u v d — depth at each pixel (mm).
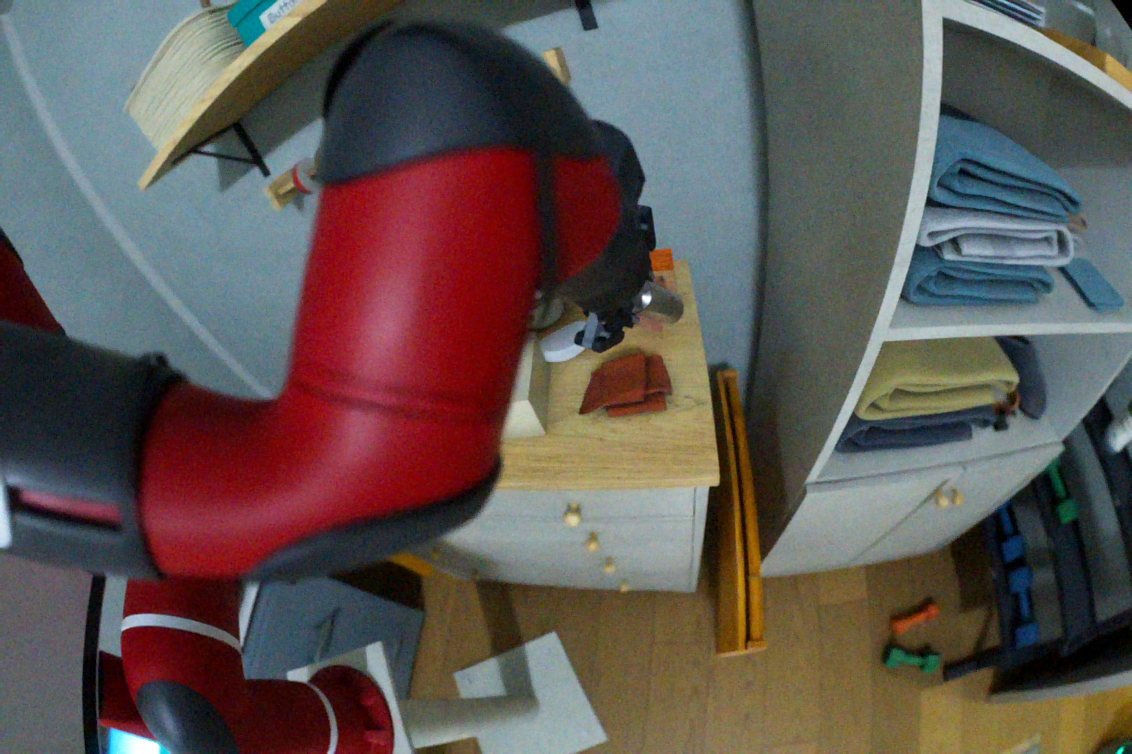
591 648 1109
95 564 56
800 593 1005
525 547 842
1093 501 341
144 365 81
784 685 849
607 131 184
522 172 104
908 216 208
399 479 107
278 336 1084
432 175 92
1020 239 206
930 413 433
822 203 365
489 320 112
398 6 386
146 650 167
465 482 127
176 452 78
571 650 1121
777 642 940
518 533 758
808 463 540
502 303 114
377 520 105
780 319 647
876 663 768
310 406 101
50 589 126
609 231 178
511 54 88
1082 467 403
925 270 274
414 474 109
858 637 844
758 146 522
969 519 640
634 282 259
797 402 590
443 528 125
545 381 593
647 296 426
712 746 804
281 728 273
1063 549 350
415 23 81
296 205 702
